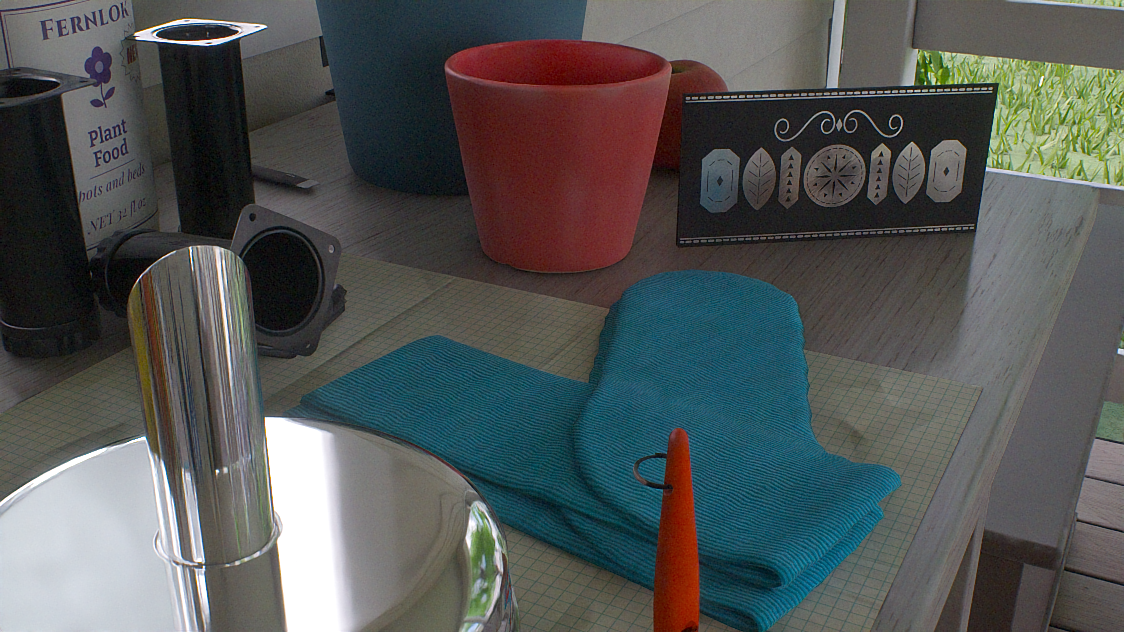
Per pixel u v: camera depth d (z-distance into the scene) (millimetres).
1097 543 1922
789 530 392
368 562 157
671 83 736
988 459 463
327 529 163
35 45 536
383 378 502
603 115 575
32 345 527
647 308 566
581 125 574
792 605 371
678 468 319
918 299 594
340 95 734
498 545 165
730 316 559
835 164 649
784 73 1937
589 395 484
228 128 604
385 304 583
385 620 146
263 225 485
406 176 725
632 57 643
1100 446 2191
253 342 151
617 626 370
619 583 389
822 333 559
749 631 365
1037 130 4304
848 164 650
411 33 677
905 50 1992
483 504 173
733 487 418
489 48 646
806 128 639
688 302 574
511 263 621
